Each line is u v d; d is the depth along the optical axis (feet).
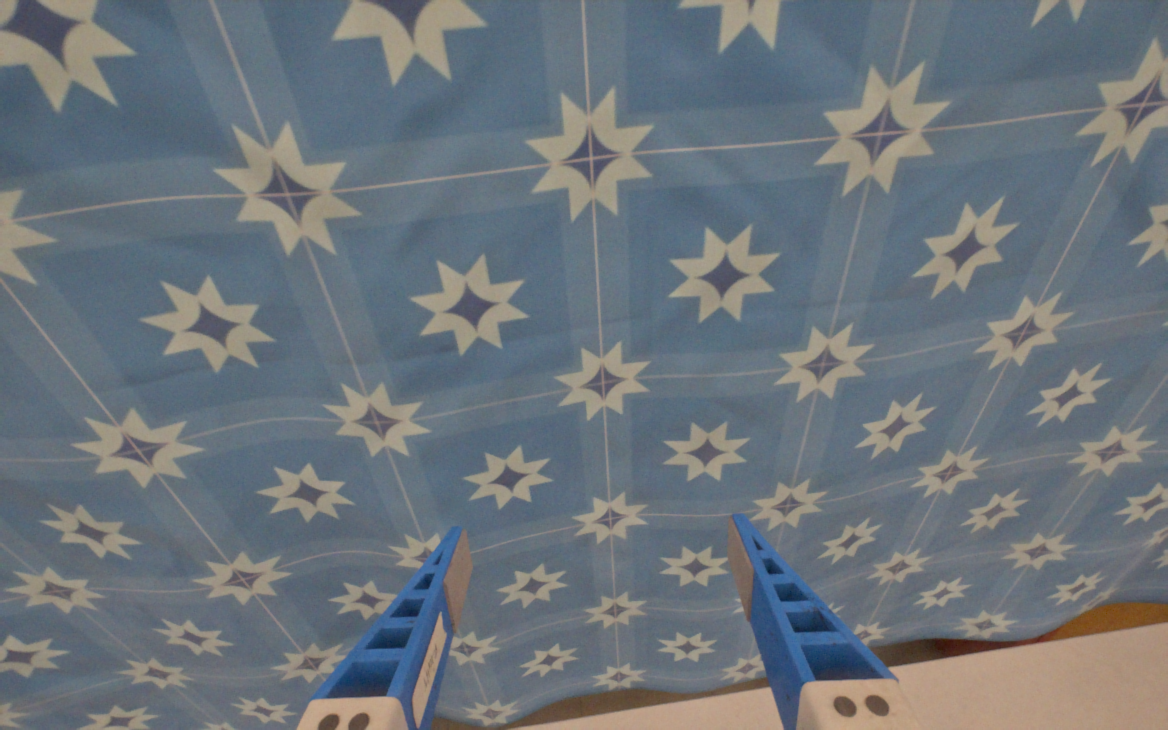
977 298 0.974
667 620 1.524
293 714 1.556
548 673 1.646
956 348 1.043
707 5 0.661
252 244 0.769
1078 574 1.613
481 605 1.328
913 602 1.687
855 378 1.032
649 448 1.124
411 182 0.725
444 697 1.652
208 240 0.773
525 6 0.635
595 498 1.197
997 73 0.730
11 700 1.363
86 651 1.338
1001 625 1.788
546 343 0.923
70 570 1.148
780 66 0.702
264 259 0.782
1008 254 0.927
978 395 1.139
